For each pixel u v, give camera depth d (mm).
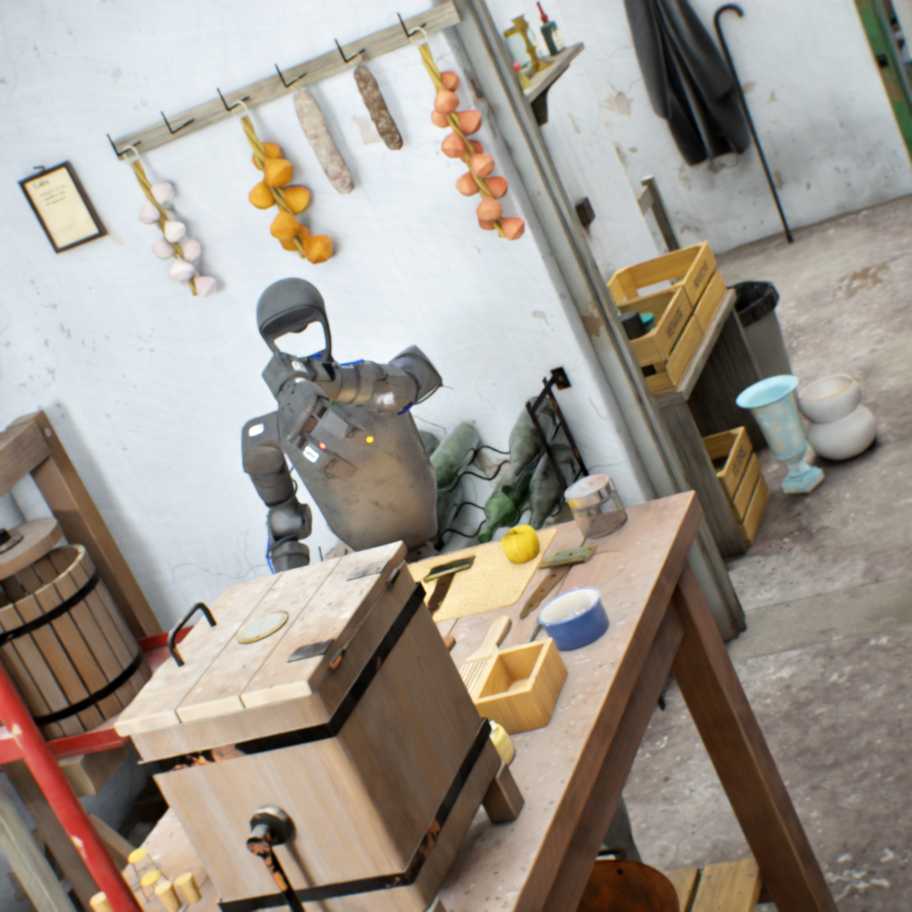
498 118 3674
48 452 4052
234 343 4038
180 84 3792
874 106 6471
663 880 2662
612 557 2561
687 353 4420
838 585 4083
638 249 5166
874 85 6439
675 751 3727
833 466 4685
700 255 4706
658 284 5246
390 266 3828
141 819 4485
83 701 3882
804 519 4471
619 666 2256
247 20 3678
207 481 4235
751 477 4586
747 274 6528
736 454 4526
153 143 3857
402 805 1808
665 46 6559
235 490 4221
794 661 3852
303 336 3974
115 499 4345
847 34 6388
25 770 3783
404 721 1853
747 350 4874
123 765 4570
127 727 1807
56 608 3831
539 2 4602
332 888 1821
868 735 3474
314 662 1737
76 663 3865
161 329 4083
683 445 4351
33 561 3827
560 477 3725
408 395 2723
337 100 3698
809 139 6598
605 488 2617
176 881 2151
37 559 4077
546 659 2237
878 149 6534
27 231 4080
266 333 2843
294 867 1827
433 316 3852
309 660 1747
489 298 3791
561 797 2024
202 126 3802
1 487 3887
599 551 2599
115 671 3920
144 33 3764
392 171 3731
